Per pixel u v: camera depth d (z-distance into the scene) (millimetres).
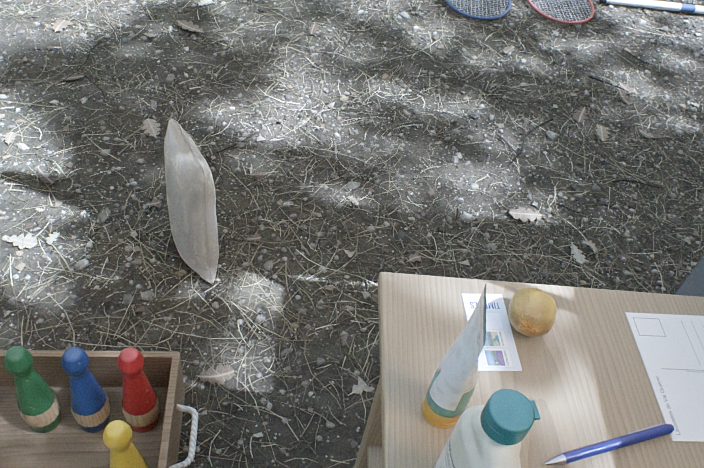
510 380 670
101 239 1381
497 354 687
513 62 1994
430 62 1948
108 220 1417
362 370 1233
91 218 1416
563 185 1649
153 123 1624
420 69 1919
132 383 975
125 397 1003
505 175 1650
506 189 1615
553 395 663
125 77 1750
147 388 1002
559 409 654
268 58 1875
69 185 1472
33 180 1471
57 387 1109
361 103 1783
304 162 1589
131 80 1735
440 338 694
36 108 1630
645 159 1744
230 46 1882
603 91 1943
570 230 1546
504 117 1810
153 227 1419
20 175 1477
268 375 1208
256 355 1234
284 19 2018
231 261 1380
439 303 725
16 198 1431
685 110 1923
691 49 2161
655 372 694
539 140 1759
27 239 1351
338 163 1614
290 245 1425
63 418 1075
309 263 1397
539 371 680
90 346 1212
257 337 1263
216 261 1324
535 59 2019
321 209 1505
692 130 1862
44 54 1778
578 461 619
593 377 682
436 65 1941
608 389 675
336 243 1442
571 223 1562
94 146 1563
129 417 1028
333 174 1577
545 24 2166
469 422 498
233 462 1095
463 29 2082
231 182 1533
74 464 1028
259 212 1480
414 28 2054
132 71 1770
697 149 1805
